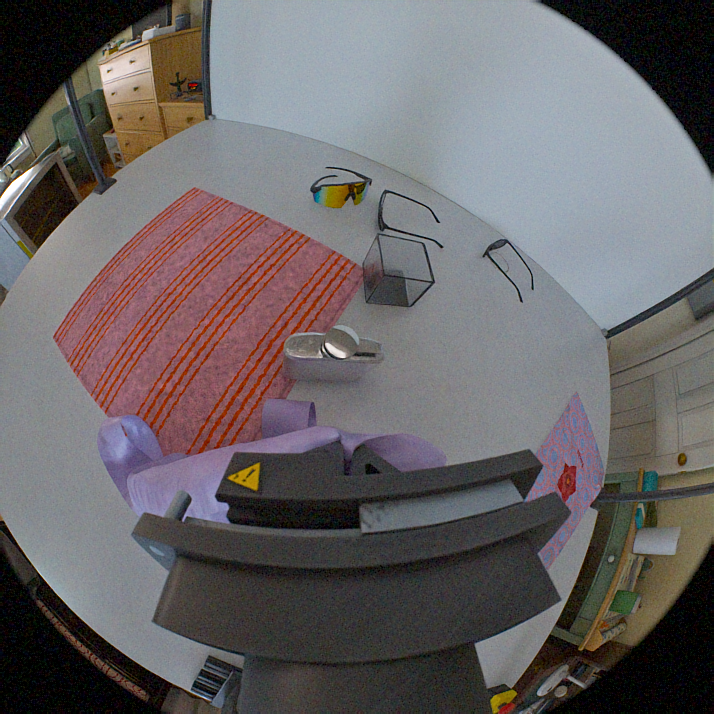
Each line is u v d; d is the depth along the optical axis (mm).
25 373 191
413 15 165
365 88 370
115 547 178
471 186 501
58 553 122
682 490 154
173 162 415
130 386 258
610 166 246
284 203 424
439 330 403
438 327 404
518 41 136
